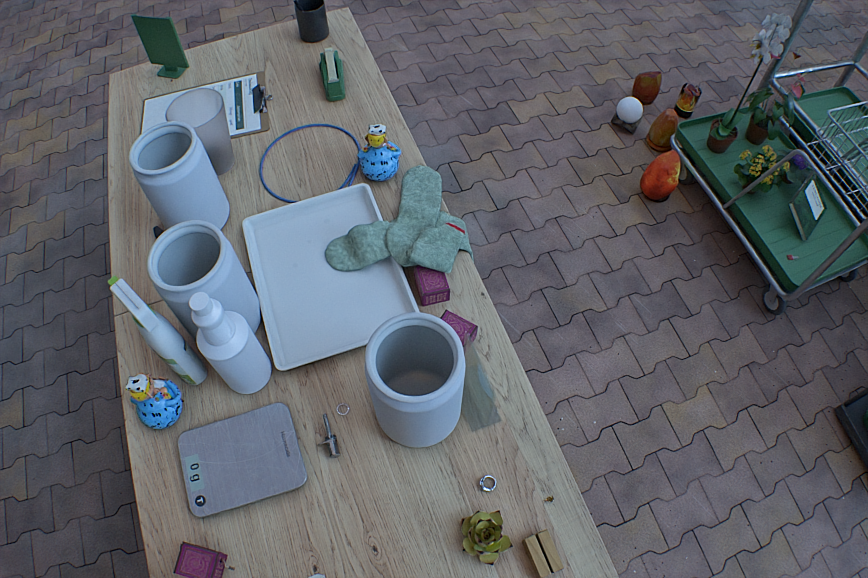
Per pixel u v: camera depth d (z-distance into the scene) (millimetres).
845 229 2068
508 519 872
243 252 1121
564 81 2749
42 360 1980
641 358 2008
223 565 822
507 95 2687
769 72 2307
